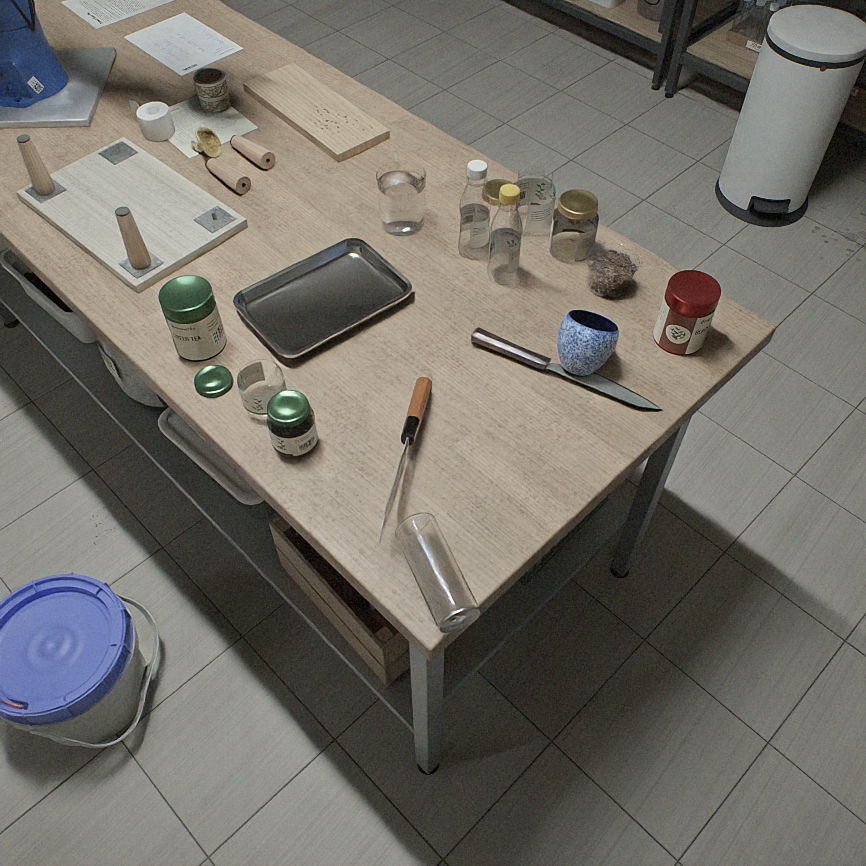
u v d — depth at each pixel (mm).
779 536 2119
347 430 1235
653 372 1307
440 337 1351
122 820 1706
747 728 1825
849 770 1771
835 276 2711
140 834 1690
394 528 1134
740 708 1852
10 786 1744
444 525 1137
